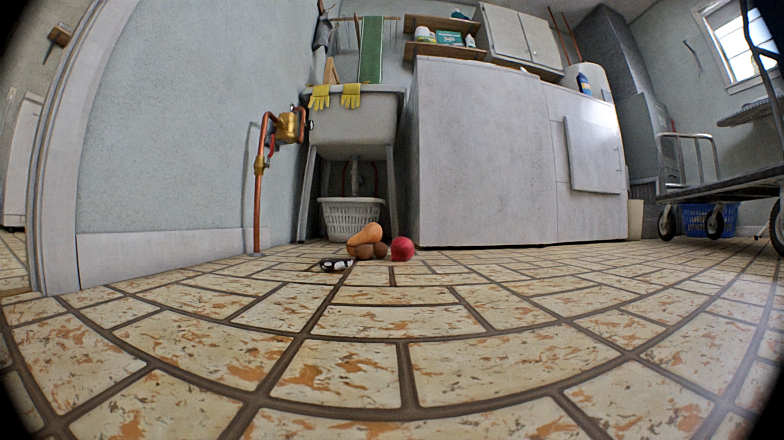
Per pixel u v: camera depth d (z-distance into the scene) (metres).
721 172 0.660
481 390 0.129
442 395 0.129
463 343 0.201
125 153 0.254
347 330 0.233
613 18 1.185
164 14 0.241
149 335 0.138
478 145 0.953
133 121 0.260
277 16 0.734
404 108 1.747
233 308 0.254
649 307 0.184
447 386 0.138
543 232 0.952
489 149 0.954
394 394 0.132
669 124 1.066
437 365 0.167
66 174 0.130
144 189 0.312
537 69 1.530
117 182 0.243
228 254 0.611
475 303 0.314
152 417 0.060
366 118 1.162
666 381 0.068
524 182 0.955
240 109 0.642
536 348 0.172
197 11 0.329
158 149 0.340
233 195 0.656
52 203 0.109
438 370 0.160
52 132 0.094
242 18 0.518
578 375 0.118
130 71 0.219
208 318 0.210
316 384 0.137
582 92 1.094
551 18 1.675
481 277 0.471
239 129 0.655
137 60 0.225
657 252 0.542
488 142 0.955
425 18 1.556
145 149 0.304
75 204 0.151
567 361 0.140
